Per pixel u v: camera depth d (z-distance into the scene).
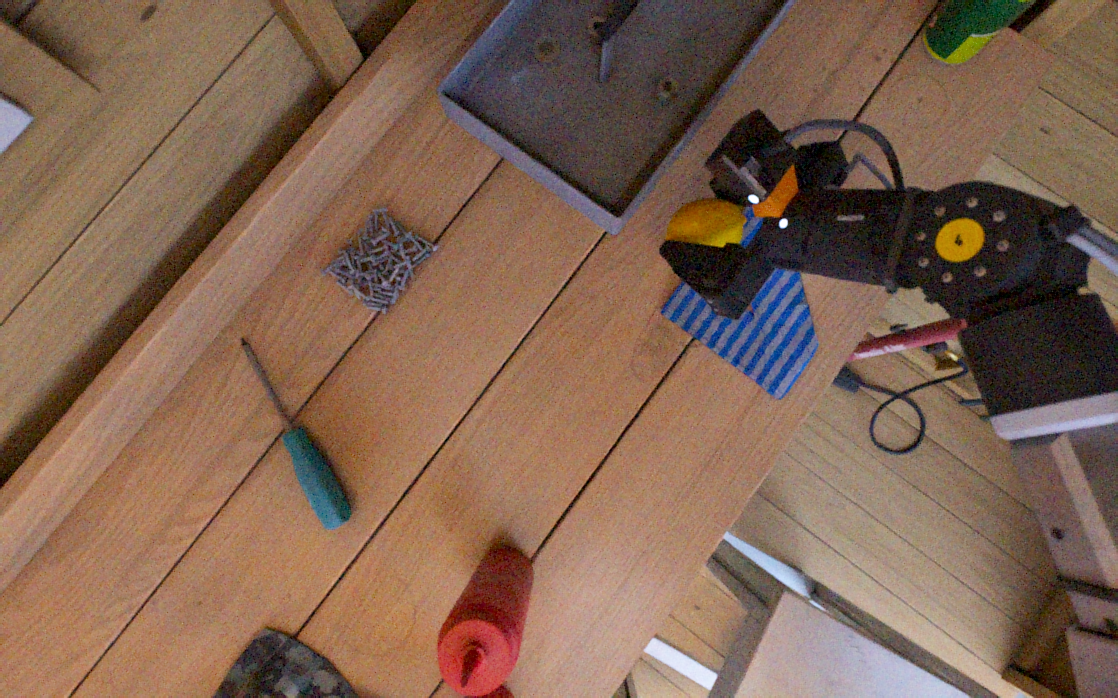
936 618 1.300
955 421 1.359
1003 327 0.265
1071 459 0.249
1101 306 0.256
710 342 0.527
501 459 0.519
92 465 0.504
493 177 0.556
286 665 0.492
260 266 0.527
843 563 1.320
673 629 1.308
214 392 0.533
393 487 0.518
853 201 0.335
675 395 0.524
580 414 0.523
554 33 0.482
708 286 0.402
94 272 0.448
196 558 0.513
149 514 0.519
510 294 0.540
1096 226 0.780
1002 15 0.491
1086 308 0.253
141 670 0.501
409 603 0.504
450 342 0.535
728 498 0.511
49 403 0.493
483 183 0.563
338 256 0.548
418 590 0.506
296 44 0.474
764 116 0.348
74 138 0.371
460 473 0.518
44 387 0.478
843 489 1.342
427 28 0.514
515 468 0.518
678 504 0.511
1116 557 0.237
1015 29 0.625
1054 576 1.308
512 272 0.543
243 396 0.532
